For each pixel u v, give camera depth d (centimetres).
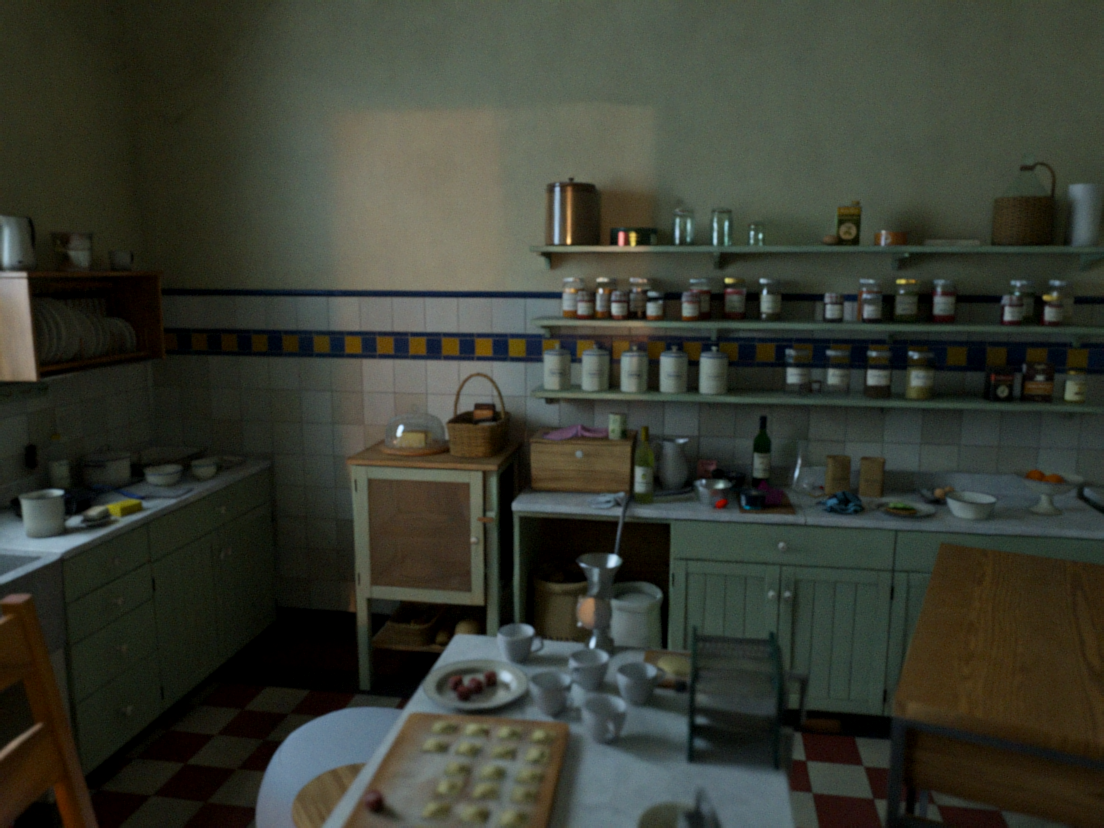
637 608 353.8
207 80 387.0
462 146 373.3
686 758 171.8
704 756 172.5
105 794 297.3
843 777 309.0
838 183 351.0
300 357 400.5
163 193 399.0
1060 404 329.3
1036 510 329.5
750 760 171.1
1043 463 354.7
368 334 393.1
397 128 376.6
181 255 402.5
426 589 358.2
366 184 382.8
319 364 399.3
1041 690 164.8
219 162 392.2
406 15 368.2
